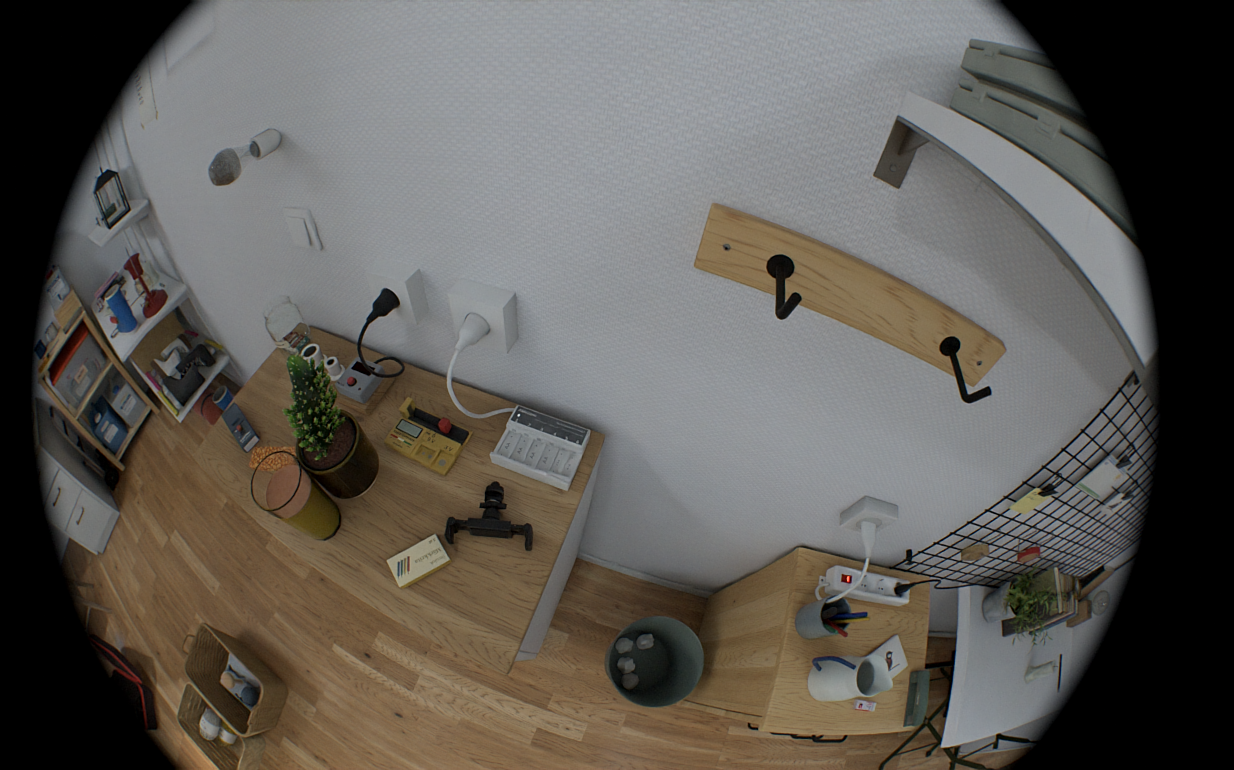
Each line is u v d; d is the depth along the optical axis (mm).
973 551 525
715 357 486
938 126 149
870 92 205
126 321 717
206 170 481
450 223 457
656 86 273
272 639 953
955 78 153
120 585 761
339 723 836
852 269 317
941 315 302
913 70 171
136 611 738
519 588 505
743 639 827
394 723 890
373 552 503
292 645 965
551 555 539
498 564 522
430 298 578
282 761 655
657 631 1130
